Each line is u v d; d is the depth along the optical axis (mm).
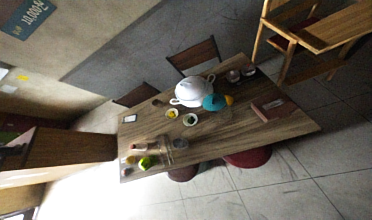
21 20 649
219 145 635
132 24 783
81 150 1636
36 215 2257
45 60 863
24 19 648
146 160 687
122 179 824
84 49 858
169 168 707
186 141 690
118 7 695
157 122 880
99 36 806
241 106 662
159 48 983
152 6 728
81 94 2329
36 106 2337
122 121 1039
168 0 715
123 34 824
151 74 1219
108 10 697
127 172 814
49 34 734
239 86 704
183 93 672
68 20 696
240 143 596
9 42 723
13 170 1116
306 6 781
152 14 762
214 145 646
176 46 1003
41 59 851
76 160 1536
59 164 1388
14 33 690
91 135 1842
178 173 947
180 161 695
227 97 642
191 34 940
